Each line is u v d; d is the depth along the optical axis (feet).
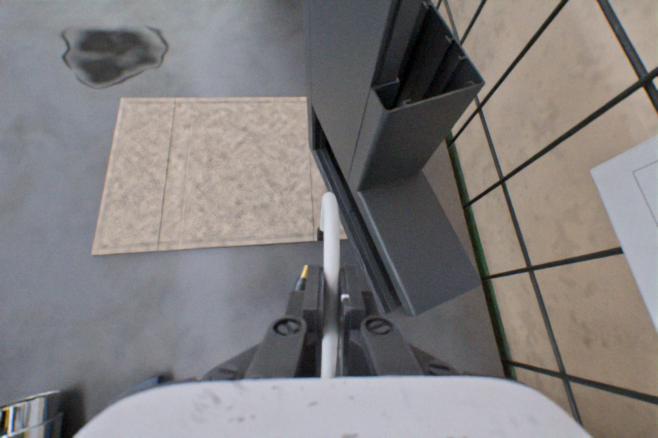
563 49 2.500
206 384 0.209
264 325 0.940
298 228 1.040
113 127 1.111
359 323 0.341
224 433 0.169
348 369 0.345
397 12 0.344
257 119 1.168
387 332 0.316
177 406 0.189
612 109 2.146
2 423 0.725
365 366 0.315
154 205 1.016
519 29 2.975
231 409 0.186
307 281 0.395
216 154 1.102
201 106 1.162
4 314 0.879
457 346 0.977
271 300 0.966
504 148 3.332
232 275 0.980
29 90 1.126
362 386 0.211
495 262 3.668
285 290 0.981
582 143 2.397
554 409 0.200
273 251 1.019
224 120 1.152
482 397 0.205
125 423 0.177
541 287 2.949
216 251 1.000
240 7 1.371
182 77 1.214
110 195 1.013
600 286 2.343
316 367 0.354
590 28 2.257
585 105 2.346
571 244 2.572
